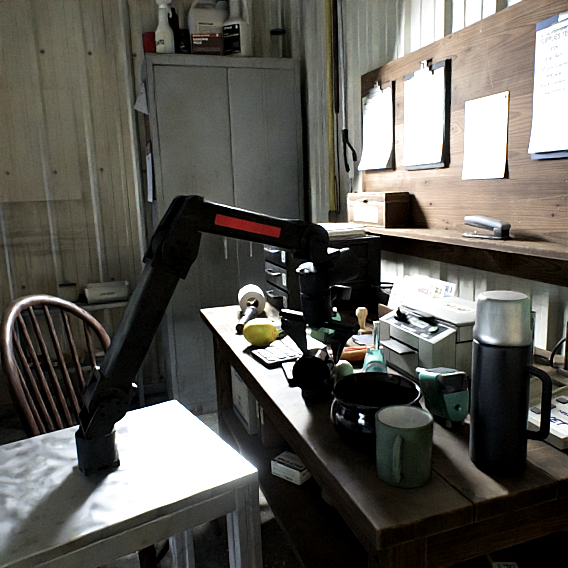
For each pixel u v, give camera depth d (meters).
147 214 2.928
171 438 0.900
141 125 2.844
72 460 0.838
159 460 0.828
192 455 0.839
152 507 0.705
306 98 2.735
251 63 2.551
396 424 0.781
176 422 0.962
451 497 0.700
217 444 0.873
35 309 2.621
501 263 1.375
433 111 1.626
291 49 2.829
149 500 0.721
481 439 0.755
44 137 2.683
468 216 1.419
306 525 1.208
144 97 2.546
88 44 2.698
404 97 1.799
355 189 2.300
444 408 0.889
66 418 1.612
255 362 1.274
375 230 1.841
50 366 1.598
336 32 2.225
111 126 2.795
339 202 2.351
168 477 0.777
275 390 1.093
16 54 2.598
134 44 2.768
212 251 2.636
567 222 1.206
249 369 1.226
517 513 0.772
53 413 1.564
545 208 1.263
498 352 0.718
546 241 1.265
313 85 2.636
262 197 2.677
